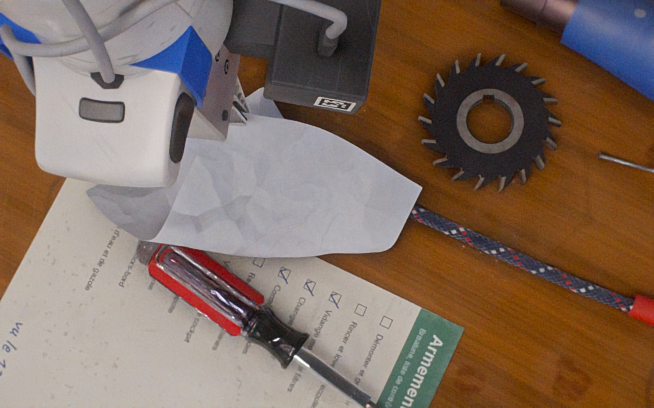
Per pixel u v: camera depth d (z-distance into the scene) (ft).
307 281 2.739
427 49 2.844
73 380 2.699
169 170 1.770
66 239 2.758
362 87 1.808
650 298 2.733
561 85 2.826
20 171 2.791
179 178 2.780
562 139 2.802
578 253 2.753
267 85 1.820
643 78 2.690
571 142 2.801
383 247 2.698
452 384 2.698
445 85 2.801
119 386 2.696
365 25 1.820
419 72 2.833
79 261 2.749
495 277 2.743
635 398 2.692
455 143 2.775
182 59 1.691
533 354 2.710
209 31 1.774
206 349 2.711
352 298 2.732
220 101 2.110
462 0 2.866
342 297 2.732
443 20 2.857
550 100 2.788
